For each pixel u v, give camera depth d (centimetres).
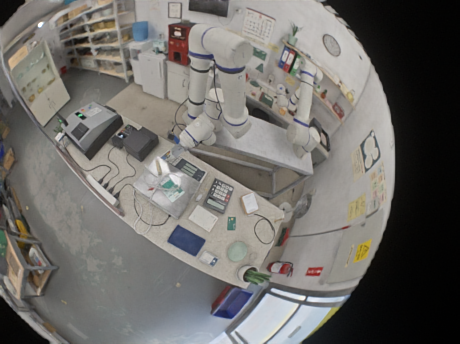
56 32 208.2
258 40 125.6
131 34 217.7
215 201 89.4
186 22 129.4
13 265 45.3
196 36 42.3
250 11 92.4
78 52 278.9
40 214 159.9
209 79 178.4
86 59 295.4
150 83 238.0
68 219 163.8
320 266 59.2
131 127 112.0
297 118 86.6
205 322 103.9
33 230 144.4
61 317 66.5
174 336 89.4
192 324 103.0
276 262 140.3
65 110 257.2
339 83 66.2
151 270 144.0
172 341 82.4
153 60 191.6
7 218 91.2
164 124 234.3
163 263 148.8
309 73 63.9
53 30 190.1
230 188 93.8
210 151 214.6
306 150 97.9
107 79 298.7
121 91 273.7
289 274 98.9
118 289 127.3
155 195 81.2
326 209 103.2
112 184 95.4
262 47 131.3
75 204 174.6
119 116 107.7
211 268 73.0
